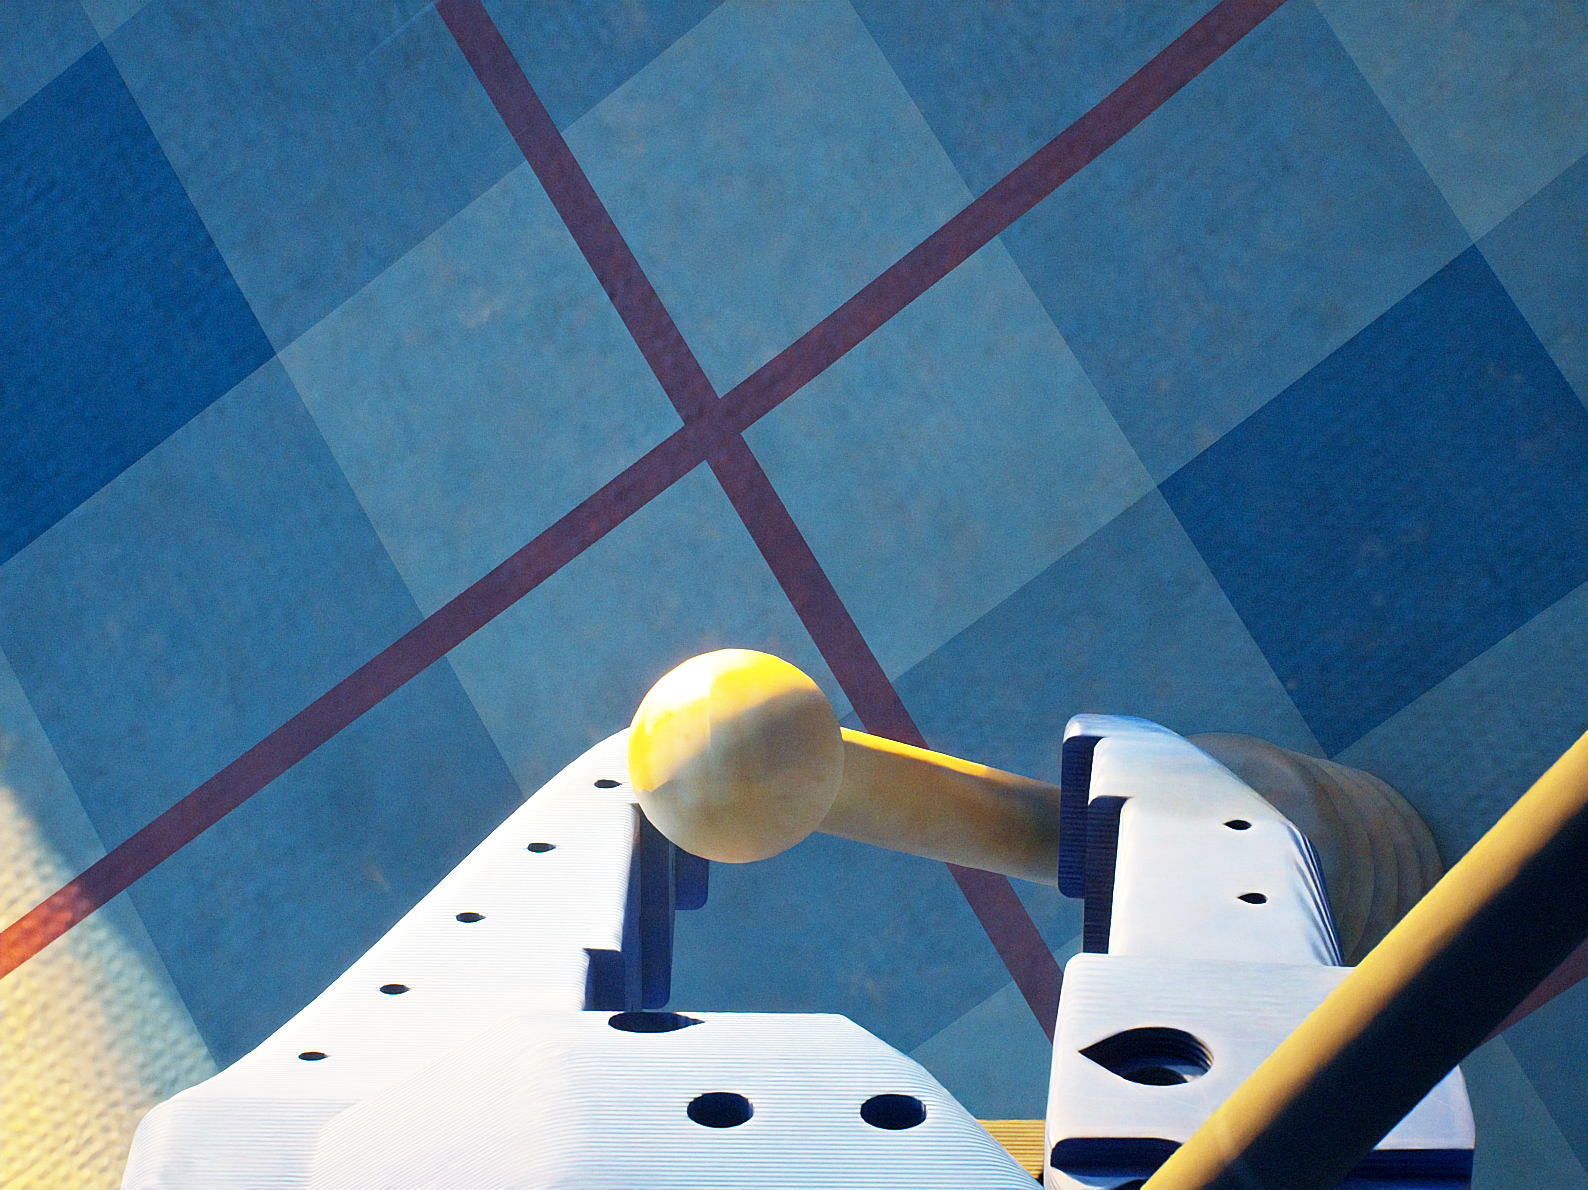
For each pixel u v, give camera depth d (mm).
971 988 376
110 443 418
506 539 400
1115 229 380
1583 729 357
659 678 392
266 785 406
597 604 395
